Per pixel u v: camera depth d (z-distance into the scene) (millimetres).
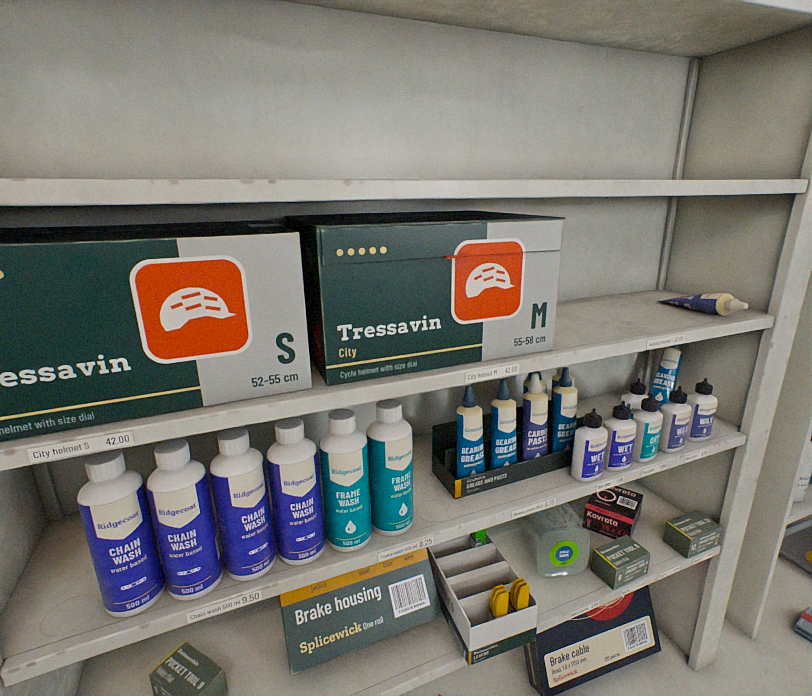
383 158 764
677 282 1062
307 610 762
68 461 705
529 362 657
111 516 506
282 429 572
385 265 554
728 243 945
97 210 633
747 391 948
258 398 538
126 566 528
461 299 606
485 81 795
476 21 732
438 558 882
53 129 592
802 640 1212
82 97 595
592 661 1092
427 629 832
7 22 552
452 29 750
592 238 981
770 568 1141
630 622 1138
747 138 888
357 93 721
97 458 512
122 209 643
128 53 600
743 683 1107
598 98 892
